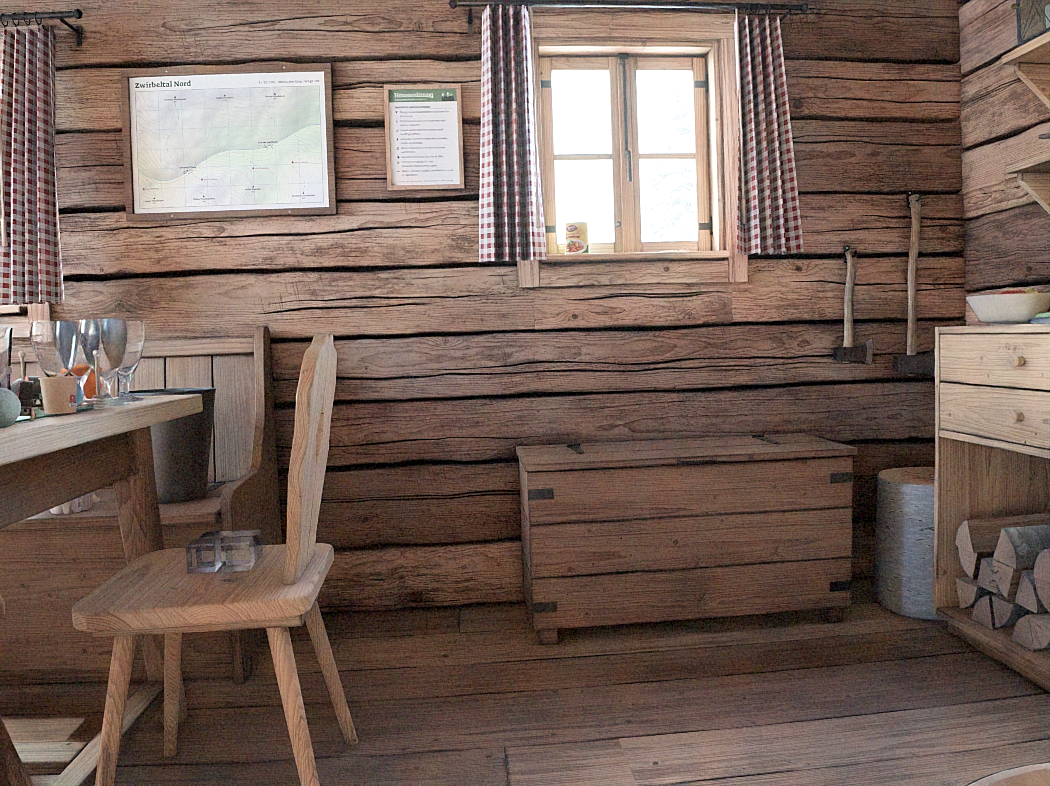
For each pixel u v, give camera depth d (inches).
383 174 91.57
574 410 95.24
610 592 82.72
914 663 73.85
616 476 81.98
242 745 62.95
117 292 89.85
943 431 78.15
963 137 96.81
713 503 83.04
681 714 66.26
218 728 65.90
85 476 55.59
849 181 96.31
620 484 82.07
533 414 94.96
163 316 90.43
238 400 89.69
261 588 49.63
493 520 95.34
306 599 48.39
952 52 96.39
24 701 71.03
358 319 92.45
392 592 94.74
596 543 82.26
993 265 92.75
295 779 57.70
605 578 82.58
